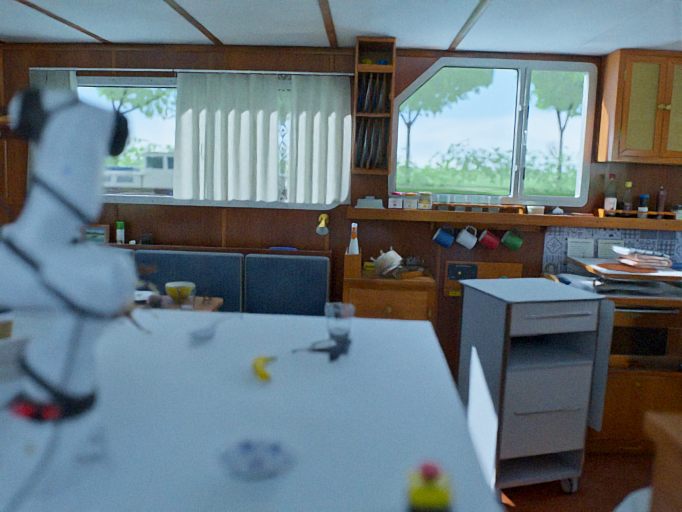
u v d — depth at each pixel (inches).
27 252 36.58
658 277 109.45
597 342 99.86
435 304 135.85
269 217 134.70
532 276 134.20
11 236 37.28
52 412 36.81
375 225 133.99
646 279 109.71
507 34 110.95
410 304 120.22
